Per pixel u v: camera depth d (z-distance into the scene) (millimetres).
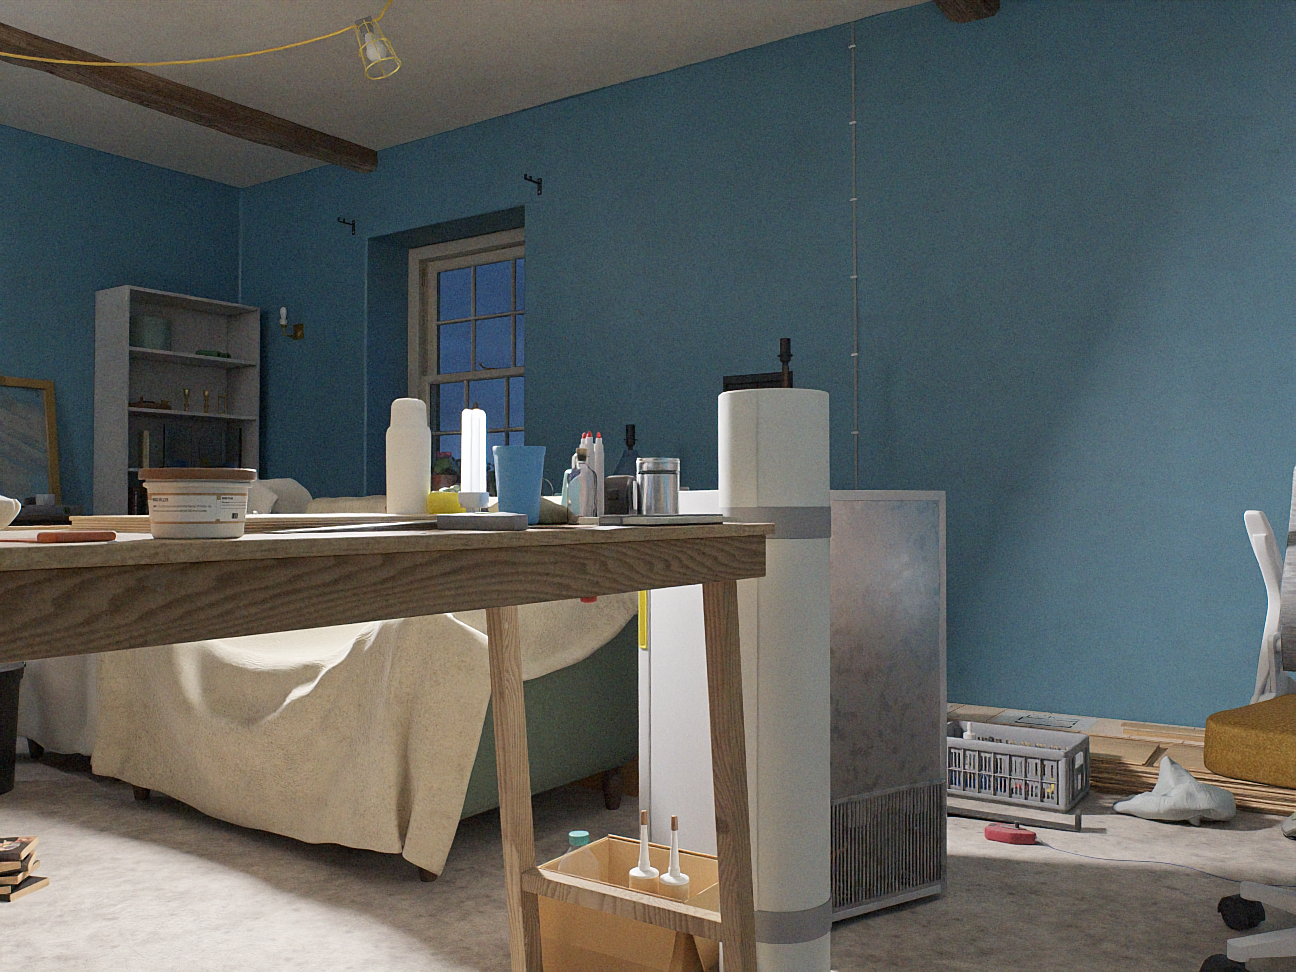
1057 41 3751
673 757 2274
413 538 967
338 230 5885
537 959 1788
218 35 4285
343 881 2371
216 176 6138
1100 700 3644
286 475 6106
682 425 4610
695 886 1953
